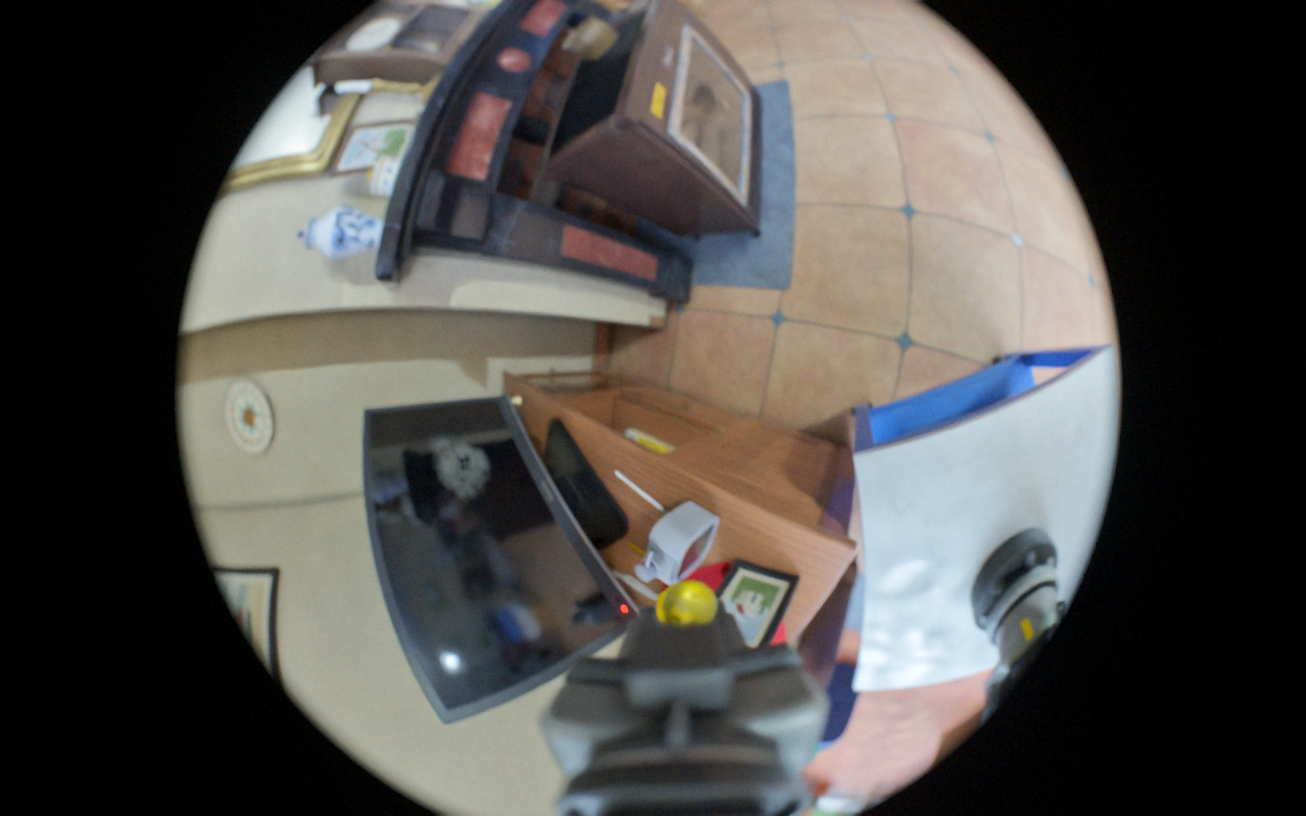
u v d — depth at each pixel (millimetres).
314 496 504
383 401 741
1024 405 124
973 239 371
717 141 667
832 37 360
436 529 408
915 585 218
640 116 370
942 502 212
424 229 376
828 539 302
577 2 283
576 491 696
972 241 376
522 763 139
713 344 1092
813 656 410
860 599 675
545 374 1198
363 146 230
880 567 265
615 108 363
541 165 558
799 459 599
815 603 303
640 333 1362
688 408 937
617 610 453
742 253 955
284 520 320
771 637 243
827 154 651
